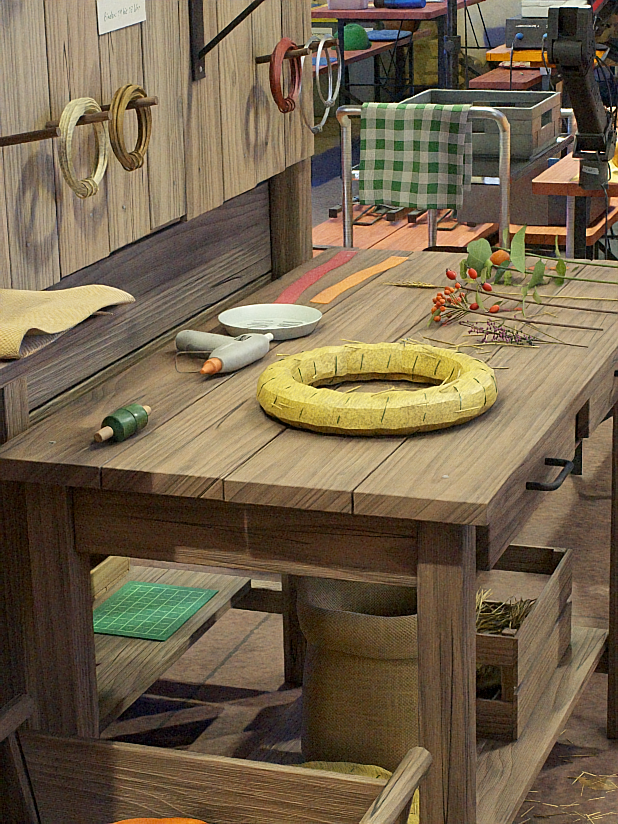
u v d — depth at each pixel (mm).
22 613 2556
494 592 4096
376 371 2595
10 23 2378
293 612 3644
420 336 2839
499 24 10800
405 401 2359
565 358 2703
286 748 3019
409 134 4368
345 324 2917
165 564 4300
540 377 2614
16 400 2498
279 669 3748
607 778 3288
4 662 2581
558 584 3238
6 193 2401
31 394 2660
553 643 3232
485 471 2240
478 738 3037
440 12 8442
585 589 4099
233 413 2487
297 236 3437
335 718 2795
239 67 3068
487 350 2754
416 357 2577
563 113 4977
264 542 2310
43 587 2414
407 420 2355
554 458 2527
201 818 2266
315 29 10742
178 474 2260
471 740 2309
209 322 2949
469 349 2762
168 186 2848
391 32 10153
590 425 2786
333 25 10700
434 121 4335
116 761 2284
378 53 9724
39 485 2376
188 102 2895
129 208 2732
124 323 2920
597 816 3164
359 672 2769
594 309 2940
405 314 2968
